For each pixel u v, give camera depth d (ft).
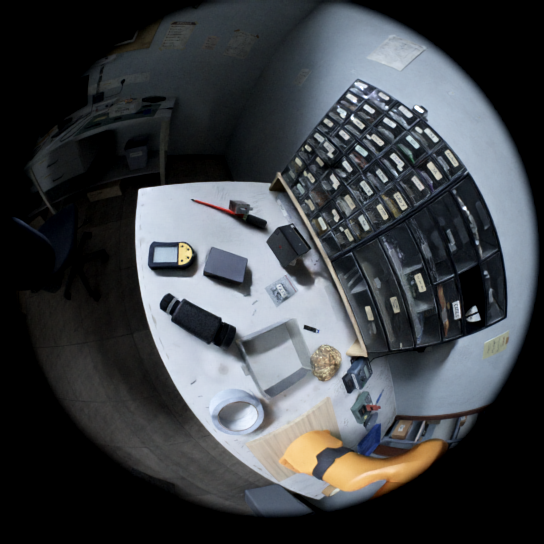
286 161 2.744
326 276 1.668
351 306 1.220
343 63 0.911
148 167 2.920
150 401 1.378
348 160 1.048
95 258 1.939
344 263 1.423
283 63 1.683
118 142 2.137
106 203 2.439
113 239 2.377
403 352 1.467
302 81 1.668
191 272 1.018
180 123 3.053
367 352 1.096
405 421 1.673
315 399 0.955
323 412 0.855
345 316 1.557
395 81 0.595
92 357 1.028
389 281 1.280
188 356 0.755
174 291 0.900
